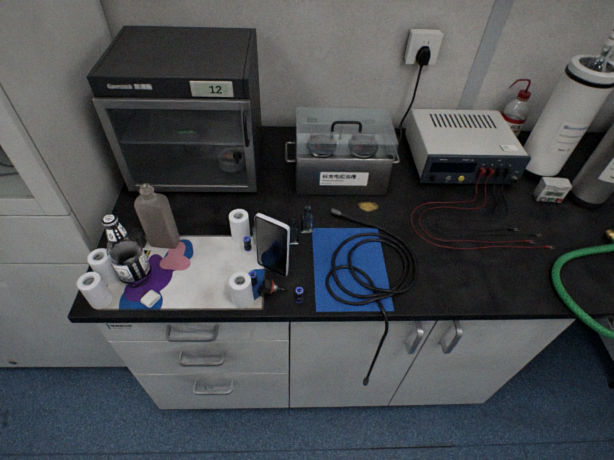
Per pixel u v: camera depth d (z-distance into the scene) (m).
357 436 1.397
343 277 0.894
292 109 1.251
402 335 0.980
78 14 0.893
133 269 0.805
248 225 0.927
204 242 0.947
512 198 1.096
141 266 0.818
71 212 0.877
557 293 0.879
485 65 1.157
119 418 1.406
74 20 0.877
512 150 1.072
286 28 1.066
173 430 1.387
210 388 1.209
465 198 1.089
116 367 1.530
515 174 1.093
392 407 1.469
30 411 1.408
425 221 1.023
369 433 1.405
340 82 1.187
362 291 0.871
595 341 1.681
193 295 0.847
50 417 1.398
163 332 0.932
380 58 1.135
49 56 0.786
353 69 1.158
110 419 1.402
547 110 1.045
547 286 0.898
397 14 1.047
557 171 1.131
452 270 0.919
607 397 1.520
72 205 0.876
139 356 1.027
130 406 1.435
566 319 0.945
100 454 1.326
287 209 1.034
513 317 0.855
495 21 1.064
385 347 1.028
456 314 0.840
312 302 0.847
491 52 1.128
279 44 1.097
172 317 0.812
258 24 1.056
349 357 1.068
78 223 0.905
